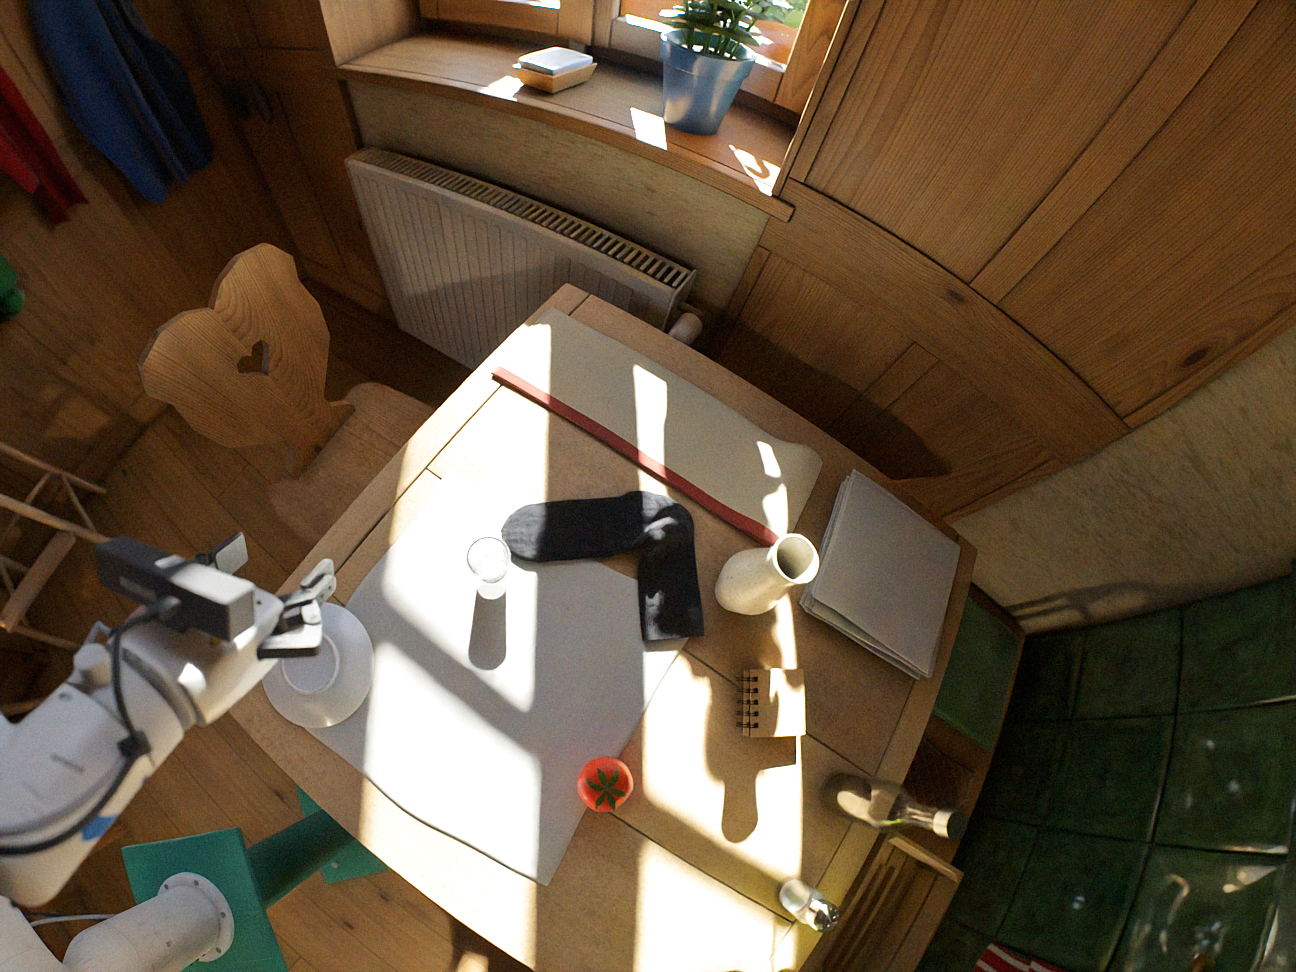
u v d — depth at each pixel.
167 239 1.172
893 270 0.509
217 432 0.702
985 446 0.596
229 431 0.723
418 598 0.531
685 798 0.452
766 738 0.473
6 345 0.889
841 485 0.580
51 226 0.833
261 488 1.409
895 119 0.364
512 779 0.460
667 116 0.594
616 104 0.632
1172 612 0.447
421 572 0.542
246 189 1.296
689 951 0.387
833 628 0.517
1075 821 0.451
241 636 0.267
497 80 0.670
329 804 0.445
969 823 0.670
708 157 0.571
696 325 0.726
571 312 0.691
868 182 0.446
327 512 0.889
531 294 0.924
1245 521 0.285
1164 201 0.203
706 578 0.541
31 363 0.987
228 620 0.229
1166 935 0.201
